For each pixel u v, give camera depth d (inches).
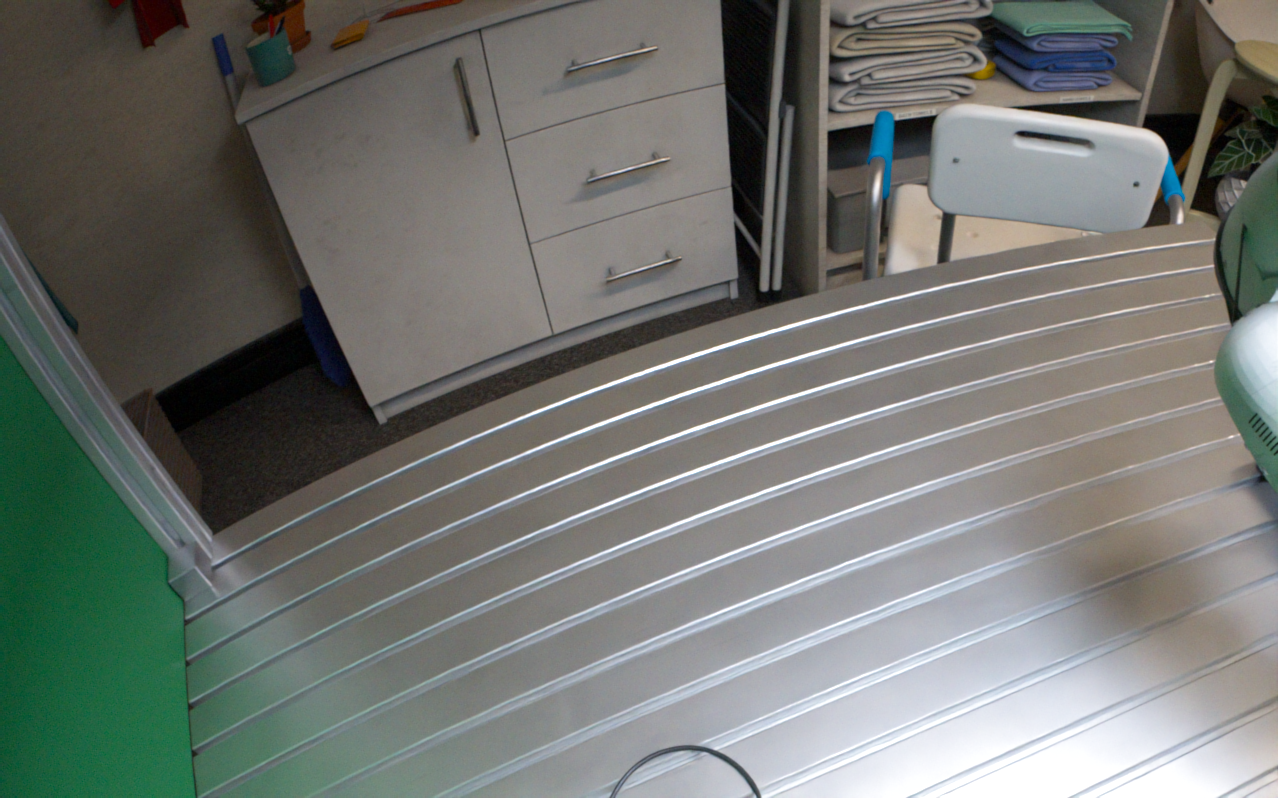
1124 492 32.42
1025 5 58.05
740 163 67.79
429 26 41.72
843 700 28.27
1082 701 28.79
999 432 33.18
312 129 42.66
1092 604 30.29
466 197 54.38
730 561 30.54
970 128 41.72
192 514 28.02
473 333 65.65
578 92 51.07
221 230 55.44
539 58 47.11
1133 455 33.23
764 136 61.55
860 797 27.06
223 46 40.57
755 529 30.67
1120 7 60.08
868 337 35.00
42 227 42.57
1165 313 37.15
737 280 77.75
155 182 47.29
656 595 29.41
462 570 29.78
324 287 54.17
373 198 50.20
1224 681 29.48
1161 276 38.62
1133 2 58.45
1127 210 46.41
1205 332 37.26
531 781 26.60
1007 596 30.18
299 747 26.66
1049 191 45.70
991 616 29.82
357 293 56.34
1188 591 30.82
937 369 34.41
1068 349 35.49
